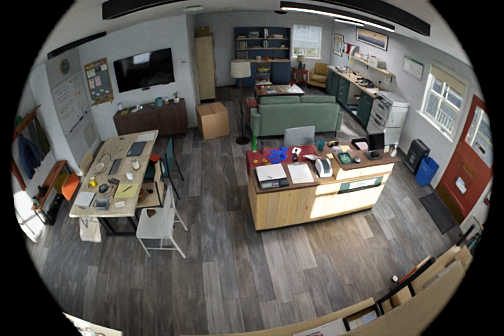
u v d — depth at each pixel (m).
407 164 3.521
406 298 1.021
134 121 3.855
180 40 3.445
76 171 3.338
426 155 3.128
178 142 4.198
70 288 1.658
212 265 2.273
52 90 2.303
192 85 4.207
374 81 4.572
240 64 3.151
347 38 5.203
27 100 1.976
